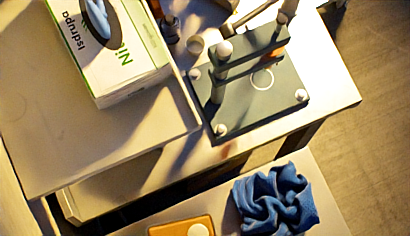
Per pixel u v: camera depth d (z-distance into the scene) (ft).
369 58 7.872
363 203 7.507
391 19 7.981
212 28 4.913
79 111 3.646
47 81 3.678
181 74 4.833
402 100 7.771
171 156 4.705
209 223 3.877
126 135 3.623
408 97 7.781
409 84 7.814
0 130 3.615
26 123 3.625
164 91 3.680
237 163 7.317
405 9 8.012
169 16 4.573
